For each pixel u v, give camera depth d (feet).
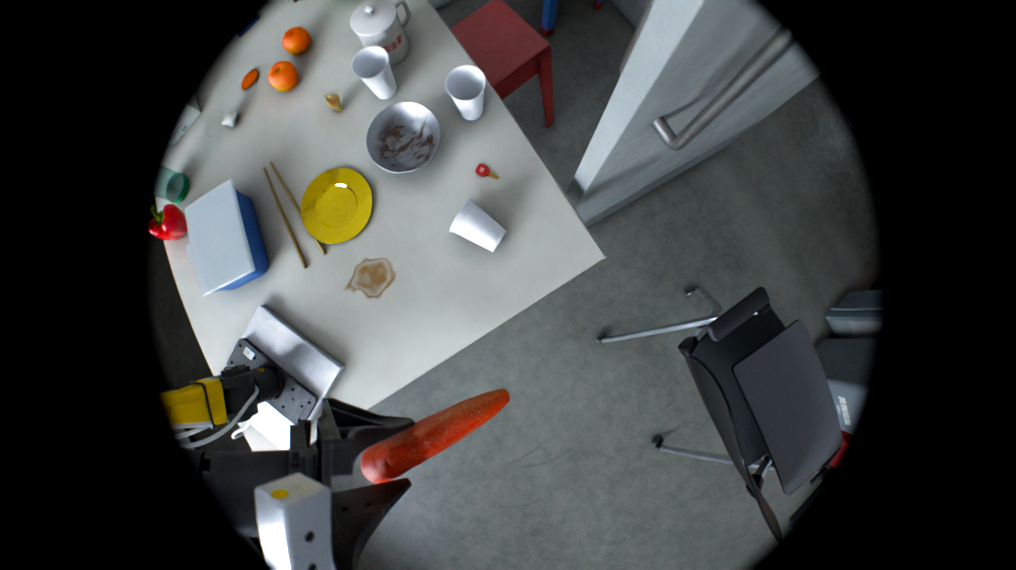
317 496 0.416
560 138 4.502
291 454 0.550
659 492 4.186
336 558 0.571
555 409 4.269
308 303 1.943
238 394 1.429
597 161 1.655
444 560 4.137
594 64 4.576
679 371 4.291
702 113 1.106
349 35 2.061
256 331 1.881
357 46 2.054
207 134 2.025
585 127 4.511
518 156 1.994
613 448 4.231
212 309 1.943
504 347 4.324
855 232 4.402
